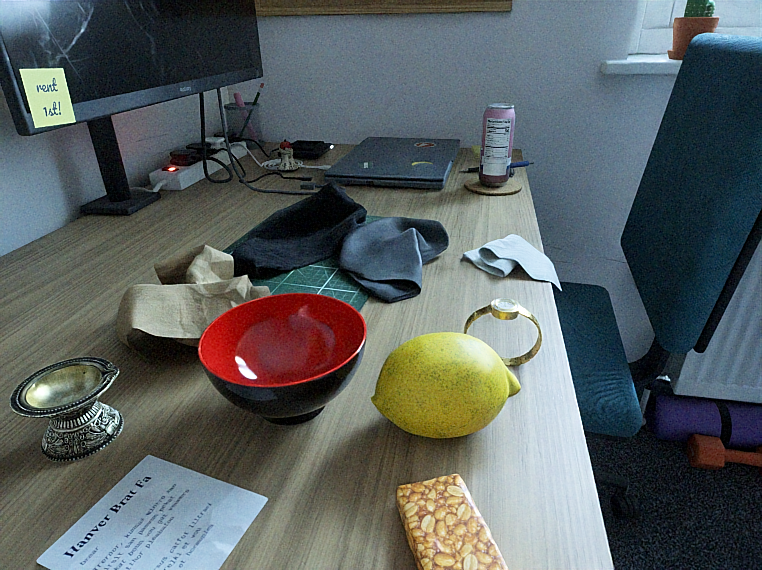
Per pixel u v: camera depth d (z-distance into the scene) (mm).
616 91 1090
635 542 1074
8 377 427
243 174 989
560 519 298
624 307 1317
